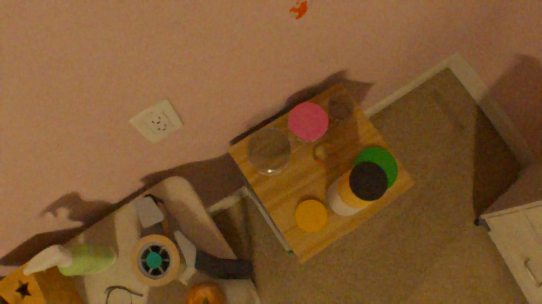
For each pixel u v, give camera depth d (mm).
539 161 1373
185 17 394
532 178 1246
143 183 758
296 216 776
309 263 1417
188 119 628
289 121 773
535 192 1078
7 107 327
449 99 1615
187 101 570
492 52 1355
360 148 827
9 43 265
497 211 1240
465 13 1053
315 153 825
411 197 1487
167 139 646
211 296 667
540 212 1001
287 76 715
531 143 1401
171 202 745
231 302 689
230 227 1459
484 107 1577
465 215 1462
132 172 675
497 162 1528
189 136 693
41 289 566
